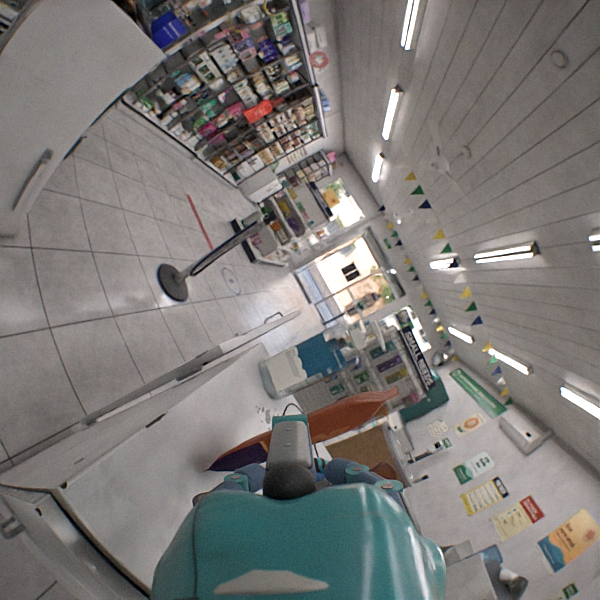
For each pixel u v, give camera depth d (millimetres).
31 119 379
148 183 2081
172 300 1755
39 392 614
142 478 152
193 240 2499
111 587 72
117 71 467
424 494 3022
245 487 119
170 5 437
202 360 529
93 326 1020
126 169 1797
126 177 1763
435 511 2596
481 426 3657
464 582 300
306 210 3968
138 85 2088
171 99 2307
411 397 2119
